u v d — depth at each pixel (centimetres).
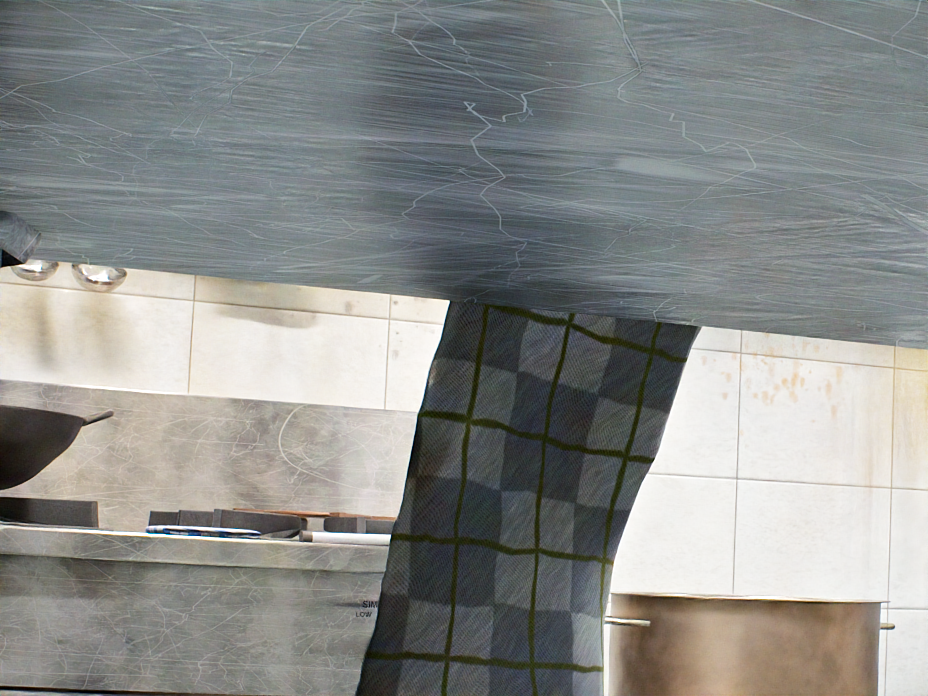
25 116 25.3
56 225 34.1
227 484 267.6
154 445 263.1
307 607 213.0
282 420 272.2
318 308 279.7
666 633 255.6
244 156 27.7
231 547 207.4
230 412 268.6
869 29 20.2
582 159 27.3
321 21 20.5
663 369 46.4
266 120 25.3
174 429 264.6
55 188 30.5
